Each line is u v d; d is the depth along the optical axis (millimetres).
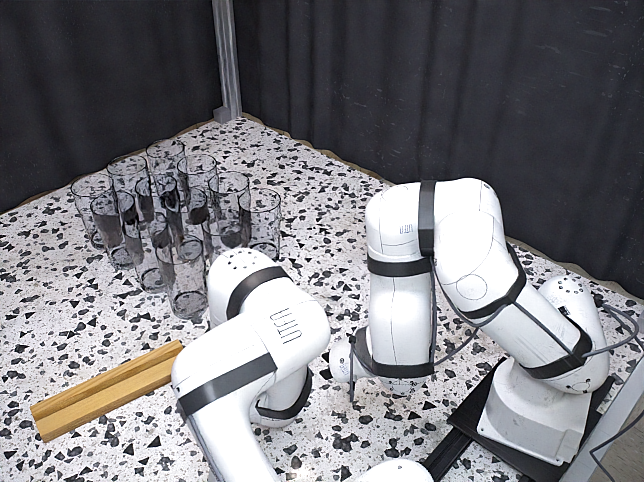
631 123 1097
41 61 1388
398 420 1009
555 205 1271
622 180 1149
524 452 922
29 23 1333
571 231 1270
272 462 949
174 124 1739
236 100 1809
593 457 905
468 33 1221
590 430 953
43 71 1401
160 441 977
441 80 1312
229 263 668
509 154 1287
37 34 1354
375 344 808
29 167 1474
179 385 573
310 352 624
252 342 590
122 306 1214
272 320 609
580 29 1075
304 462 949
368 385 1064
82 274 1288
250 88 1795
